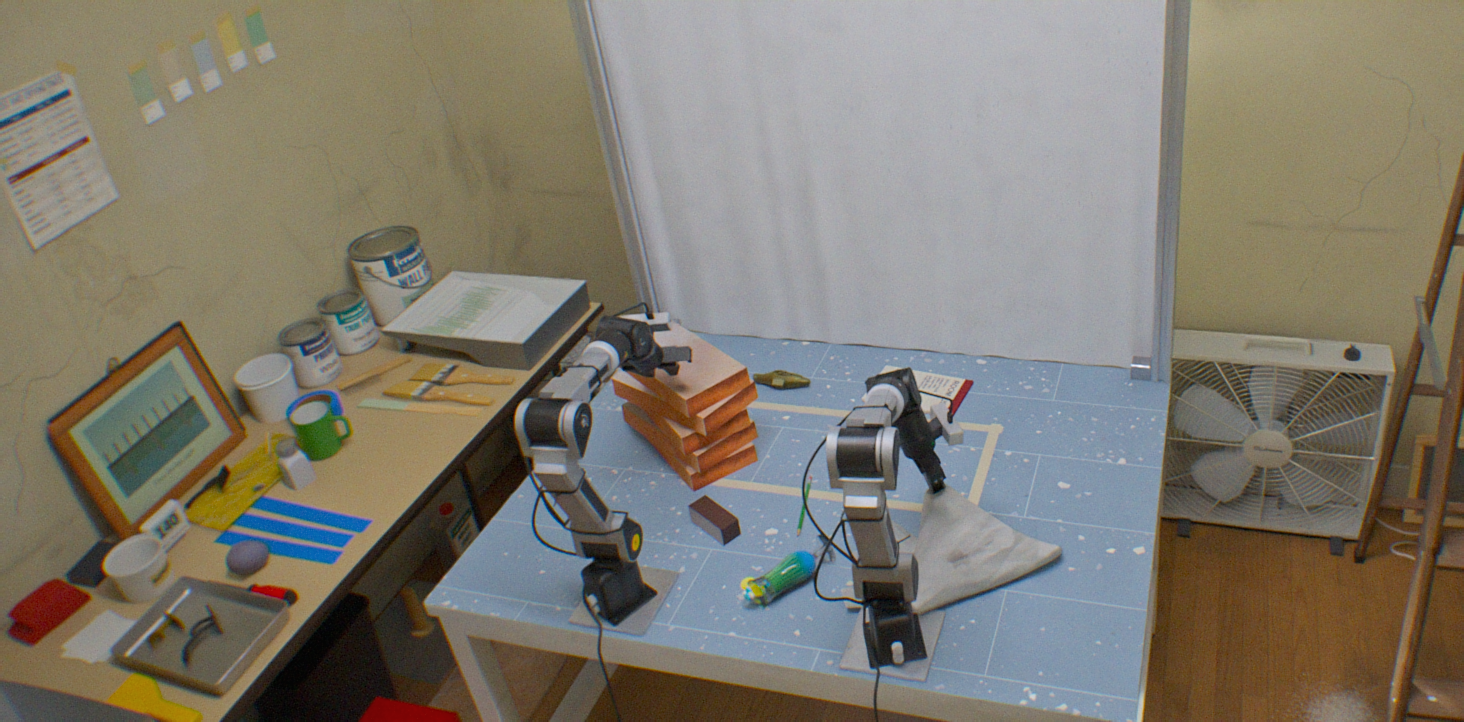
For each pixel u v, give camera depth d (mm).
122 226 2091
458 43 2998
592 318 2684
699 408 2024
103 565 1870
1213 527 2931
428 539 3059
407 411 2375
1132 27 1974
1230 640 2601
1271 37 2433
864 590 1667
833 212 2333
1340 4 2361
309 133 2576
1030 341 2362
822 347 2491
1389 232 2582
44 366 1930
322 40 2593
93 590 1922
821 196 2317
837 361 2436
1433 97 2405
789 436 2214
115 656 1775
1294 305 2738
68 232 1968
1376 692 2436
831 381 2371
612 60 2286
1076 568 1843
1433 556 1977
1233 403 2720
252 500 2133
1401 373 2753
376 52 2772
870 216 2310
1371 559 2787
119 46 2047
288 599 1865
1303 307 2734
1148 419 2175
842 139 2241
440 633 2801
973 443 2149
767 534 1971
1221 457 2808
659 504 2065
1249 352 2683
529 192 3189
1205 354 2690
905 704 1696
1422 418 2800
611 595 1791
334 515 2085
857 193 2292
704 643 1763
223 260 2354
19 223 1865
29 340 1897
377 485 2158
